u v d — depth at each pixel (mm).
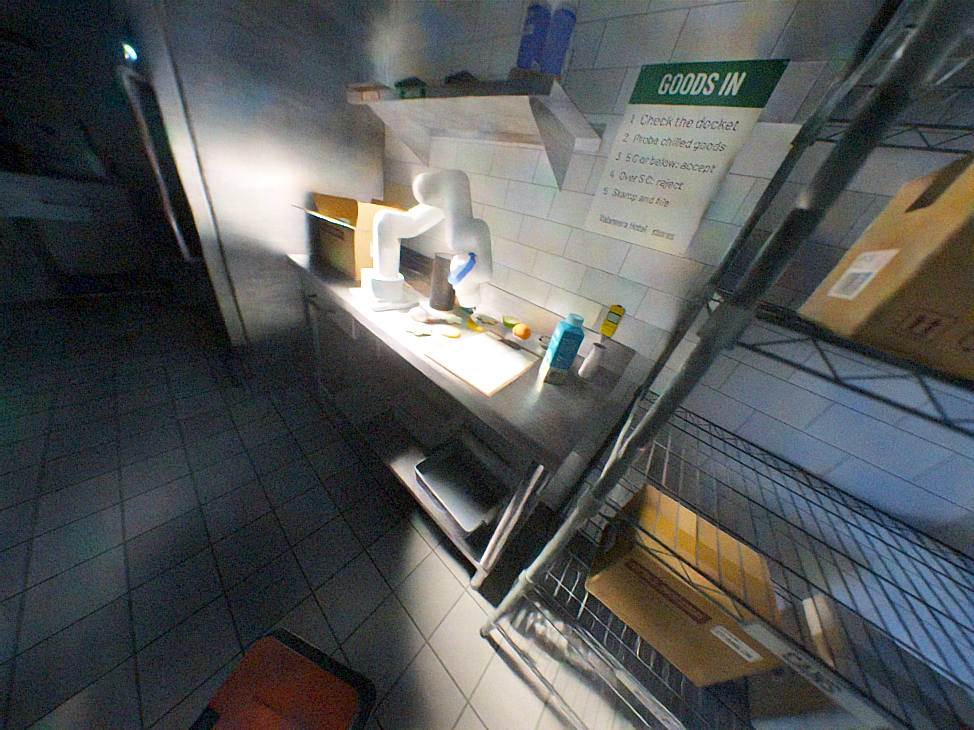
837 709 365
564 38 521
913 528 521
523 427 537
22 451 981
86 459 1019
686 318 678
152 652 672
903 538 534
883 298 232
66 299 1841
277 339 1320
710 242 634
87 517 870
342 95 1048
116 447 1088
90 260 1904
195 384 1484
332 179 1171
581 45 678
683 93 580
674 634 486
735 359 666
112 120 1709
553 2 687
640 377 832
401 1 984
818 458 613
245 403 1460
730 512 768
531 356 811
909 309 222
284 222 1112
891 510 556
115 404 1253
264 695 403
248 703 392
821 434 599
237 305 1125
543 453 504
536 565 564
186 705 619
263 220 1054
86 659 633
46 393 1206
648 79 610
